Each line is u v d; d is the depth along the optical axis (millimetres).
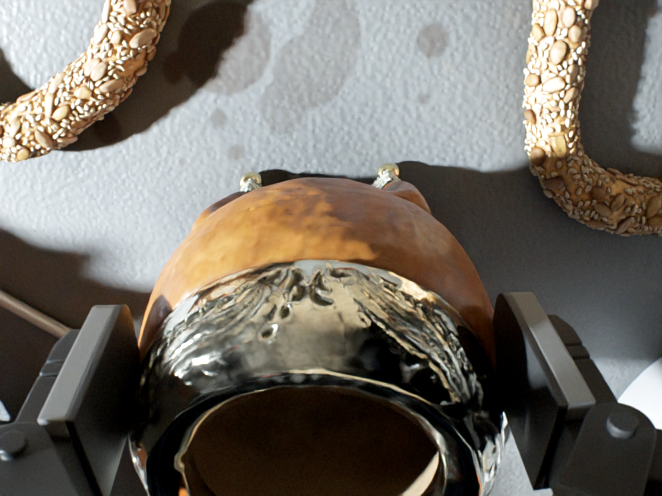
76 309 227
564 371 97
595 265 214
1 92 186
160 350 109
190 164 198
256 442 166
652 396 227
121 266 217
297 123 191
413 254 118
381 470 156
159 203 205
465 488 108
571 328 115
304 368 94
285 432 173
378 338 98
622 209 184
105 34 161
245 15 175
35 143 176
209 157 197
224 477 143
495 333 125
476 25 175
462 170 198
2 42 178
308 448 170
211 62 182
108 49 163
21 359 241
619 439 81
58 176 201
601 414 86
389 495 143
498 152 195
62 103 170
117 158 197
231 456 154
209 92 187
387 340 98
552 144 175
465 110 188
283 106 189
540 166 183
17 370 244
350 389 96
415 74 183
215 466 143
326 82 185
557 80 166
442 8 173
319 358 95
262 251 114
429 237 127
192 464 118
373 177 200
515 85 184
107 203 205
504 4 172
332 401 182
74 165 199
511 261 214
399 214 128
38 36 177
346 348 96
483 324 122
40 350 238
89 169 199
